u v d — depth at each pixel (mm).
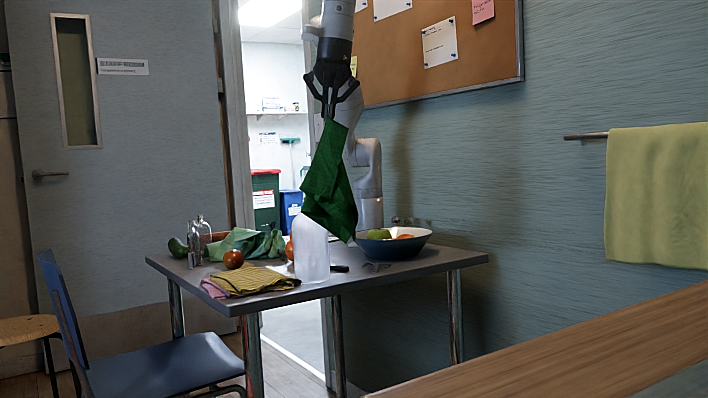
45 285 2739
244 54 6674
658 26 1078
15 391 2590
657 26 1080
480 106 1503
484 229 1536
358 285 1263
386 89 1844
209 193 3146
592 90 1212
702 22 1010
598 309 1253
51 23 2694
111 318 2906
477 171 1537
